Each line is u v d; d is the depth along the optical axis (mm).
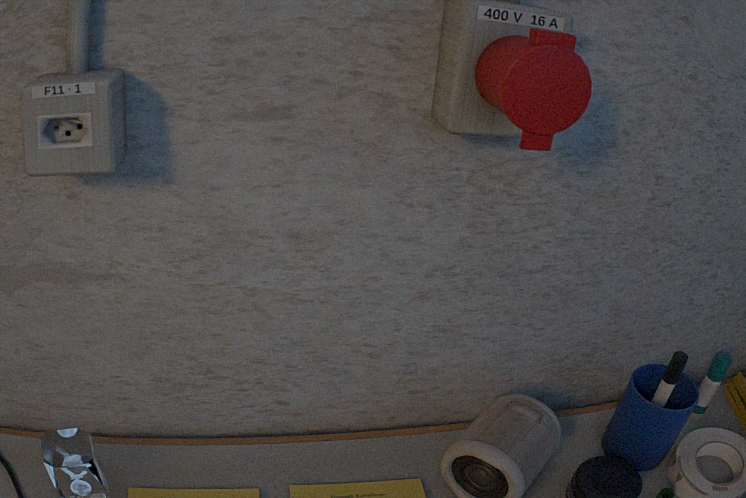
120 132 412
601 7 458
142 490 494
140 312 523
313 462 570
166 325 535
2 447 502
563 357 658
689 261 627
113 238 482
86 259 486
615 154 536
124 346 538
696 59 498
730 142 556
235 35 420
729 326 709
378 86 462
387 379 620
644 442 552
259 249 515
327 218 513
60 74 388
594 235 578
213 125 452
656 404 567
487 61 400
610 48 479
